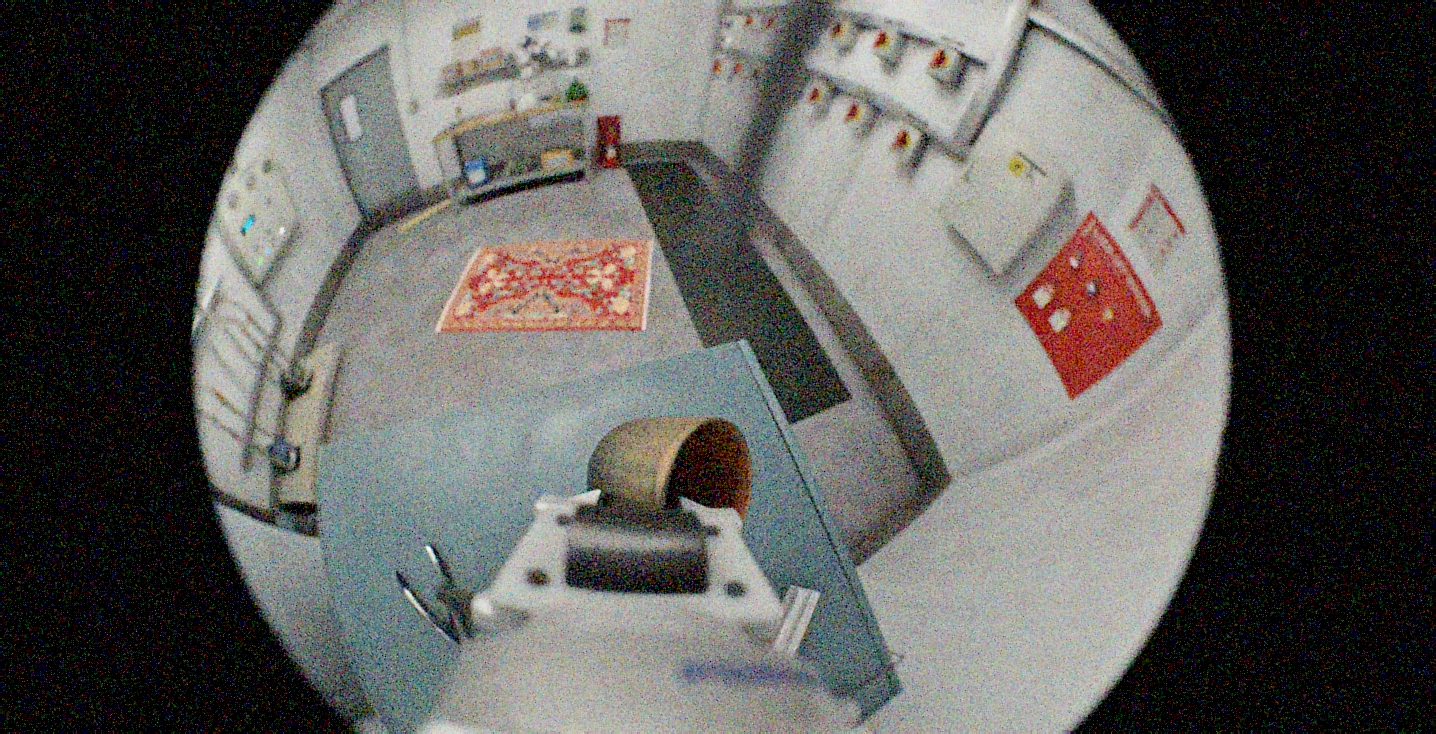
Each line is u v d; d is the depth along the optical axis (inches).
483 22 34.18
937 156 35.71
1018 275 29.53
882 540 42.25
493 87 59.99
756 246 90.63
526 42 44.39
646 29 64.79
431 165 69.82
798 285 83.81
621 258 77.17
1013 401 33.94
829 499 52.13
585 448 13.84
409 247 68.69
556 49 59.28
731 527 3.76
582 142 99.45
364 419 38.06
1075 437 19.69
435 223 77.12
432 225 76.34
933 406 51.76
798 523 13.51
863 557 39.54
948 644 10.38
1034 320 28.11
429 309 57.90
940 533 30.60
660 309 70.10
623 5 52.40
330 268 46.14
